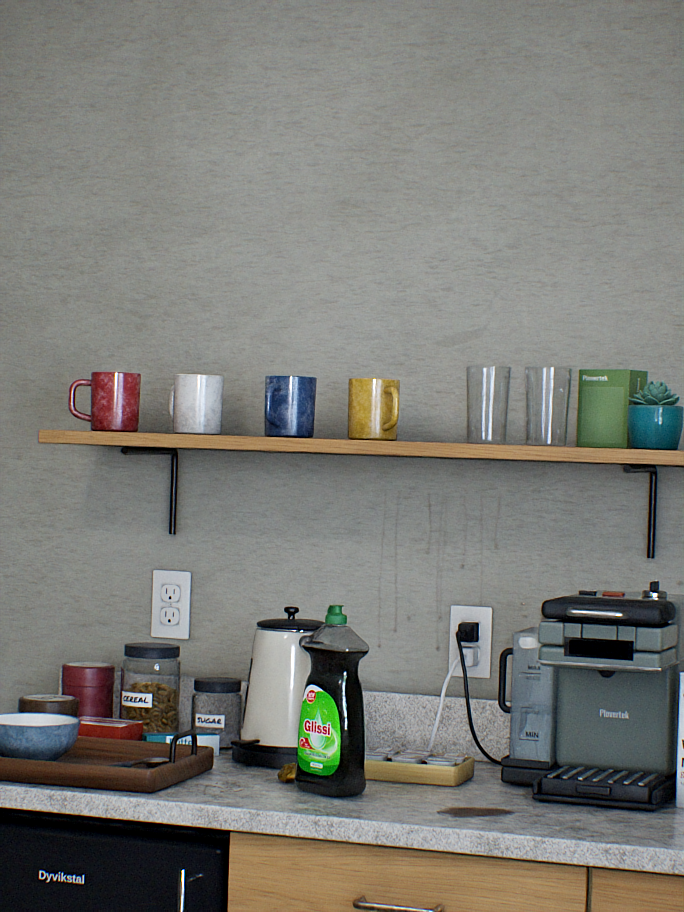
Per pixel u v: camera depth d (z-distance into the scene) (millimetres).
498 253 3451
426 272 3492
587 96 3403
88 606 3694
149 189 3658
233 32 3607
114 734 3348
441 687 3481
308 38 3562
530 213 3434
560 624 3050
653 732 3125
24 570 3735
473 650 3436
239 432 3601
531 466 3432
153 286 3655
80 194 3702
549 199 3424
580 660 3040
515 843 2802
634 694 3135
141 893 3036
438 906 2843
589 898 2810
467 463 3468
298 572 3565
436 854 2858
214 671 3615
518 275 3440
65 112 3712
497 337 3451
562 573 3414
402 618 3504
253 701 3340
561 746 3172
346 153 3539
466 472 3468
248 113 3598
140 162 3664
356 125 3533
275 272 3580
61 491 3712
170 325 3644
